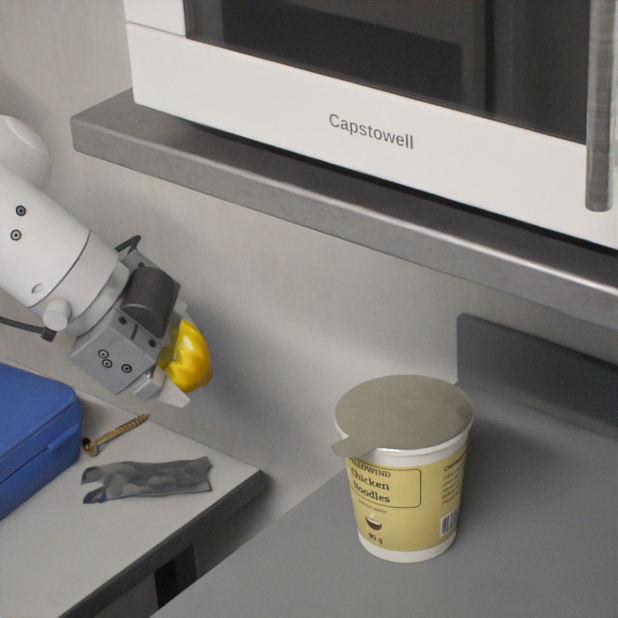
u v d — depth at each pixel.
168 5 0.936
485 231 0.869
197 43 0.935
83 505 1.616
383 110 0.870
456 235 0.867
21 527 1.593
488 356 1.431
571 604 1.215
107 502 1.618
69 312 1.322
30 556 1.556
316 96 0.895
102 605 1.521
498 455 1.371
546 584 1.235
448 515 1.251
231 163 0.950
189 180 0.970
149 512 1.602
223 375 1.681
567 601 1.218
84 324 1.342
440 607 1.220
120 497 1.616
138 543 1.563
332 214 0.910
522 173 0.830
